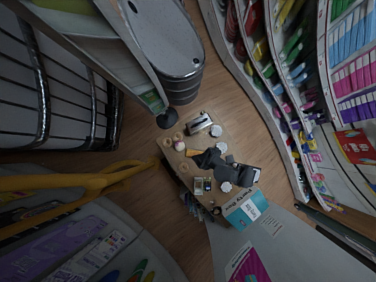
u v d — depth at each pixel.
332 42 0.944
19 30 0.955
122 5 0.811
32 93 0.944
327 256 0.581
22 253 1.127
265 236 0.758
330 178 1.816
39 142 0.948
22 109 0.919
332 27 0.945
